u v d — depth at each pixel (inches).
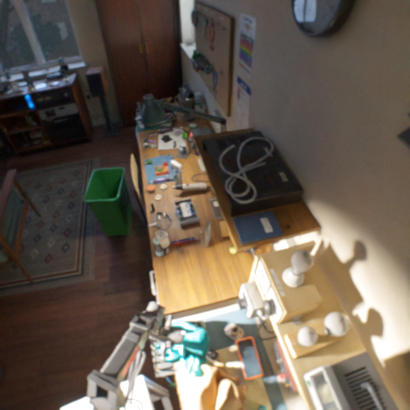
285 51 34.27
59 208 99.88
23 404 53.98
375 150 22.90
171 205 62.09
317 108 30.51
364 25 20.43
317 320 29.57
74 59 122.00
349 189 27.79
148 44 114.61
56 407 53.90
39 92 105.41
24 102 116.91
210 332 41.72
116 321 69.76
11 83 104.39
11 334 65.26
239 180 37.69
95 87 115.42
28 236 89.83
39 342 64.25
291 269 28.70
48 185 109.59
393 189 21.60
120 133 138.27
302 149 36.04
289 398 34.32
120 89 126.43
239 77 53.73
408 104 18.33
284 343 27.86
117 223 85.84
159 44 115.98
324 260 35.38
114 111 142.08
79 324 68.57
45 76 117.35
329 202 32.06
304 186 37.50
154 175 69.46
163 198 63.70
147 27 109.01
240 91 54.95
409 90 17.95
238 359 38.51
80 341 65.22
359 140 24.74
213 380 34.12
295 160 38.62
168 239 55.28
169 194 64.65
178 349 38.98
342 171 28.43
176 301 45.70
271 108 42.73
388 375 24.91
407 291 21.44
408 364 22.10
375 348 26.57
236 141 44.60
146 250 86.94
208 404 32.56
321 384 21.39
